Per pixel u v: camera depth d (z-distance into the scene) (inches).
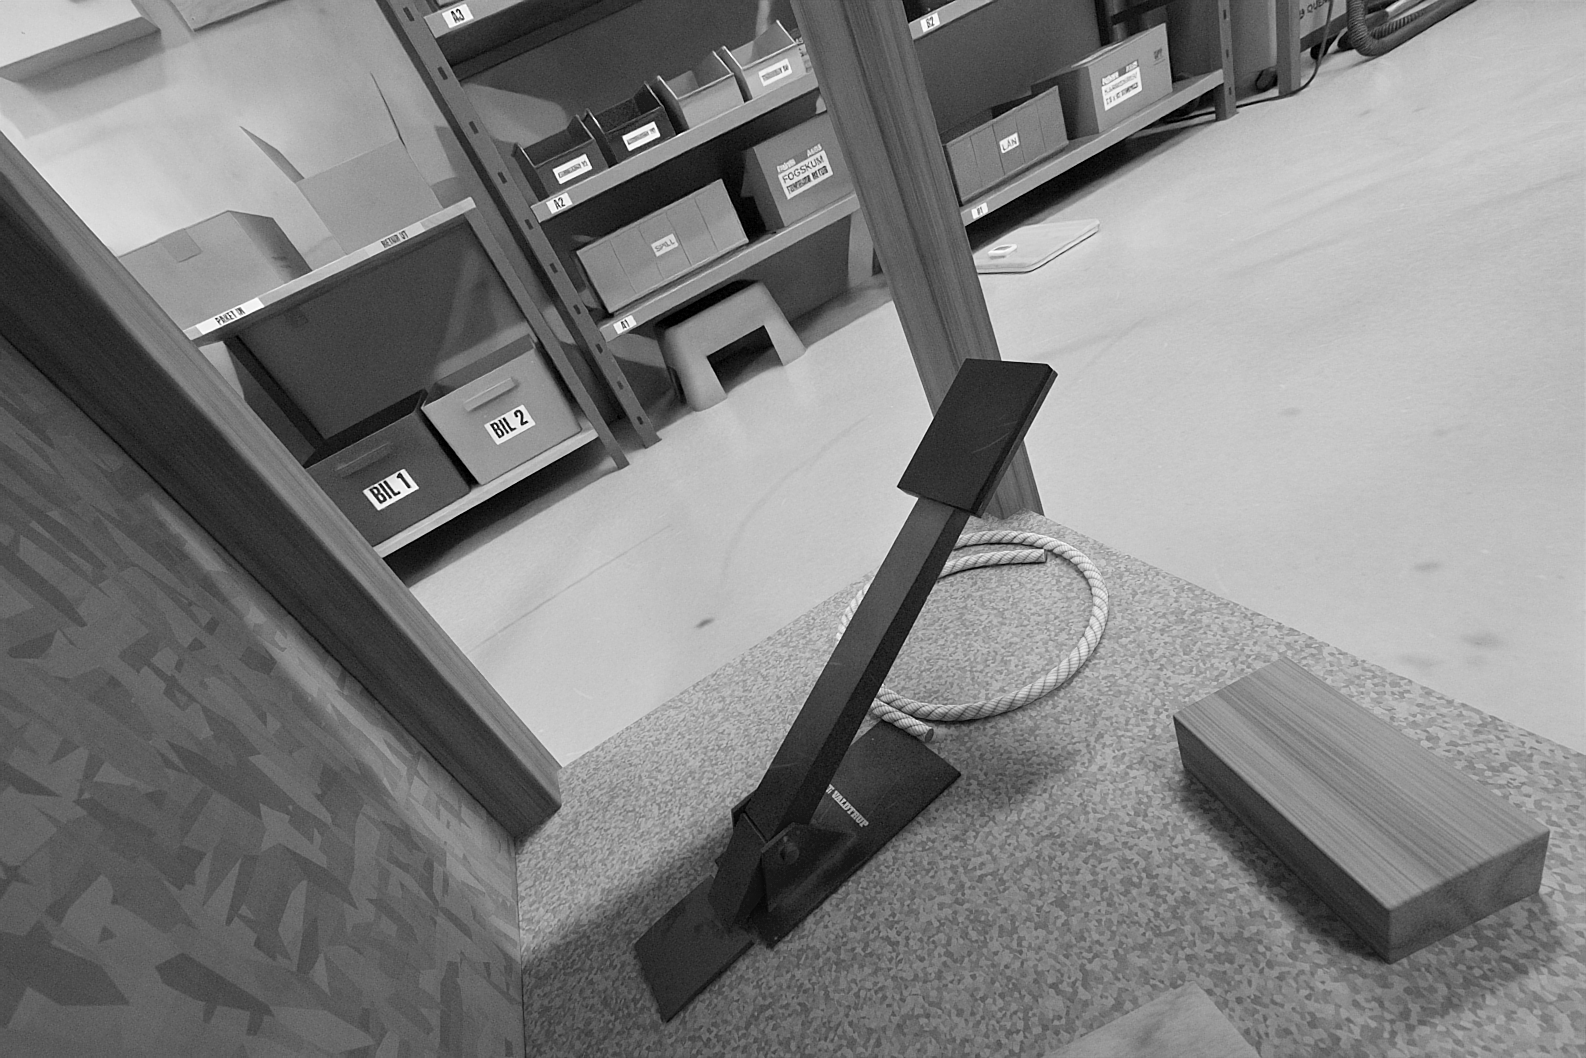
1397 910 10.83
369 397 76.47
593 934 18.34
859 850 17.06
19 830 9.21
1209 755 14.08
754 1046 14.48
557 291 64.29
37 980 8.46
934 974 14.22
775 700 23.01
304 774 14.87
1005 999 13.35
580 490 69.82
